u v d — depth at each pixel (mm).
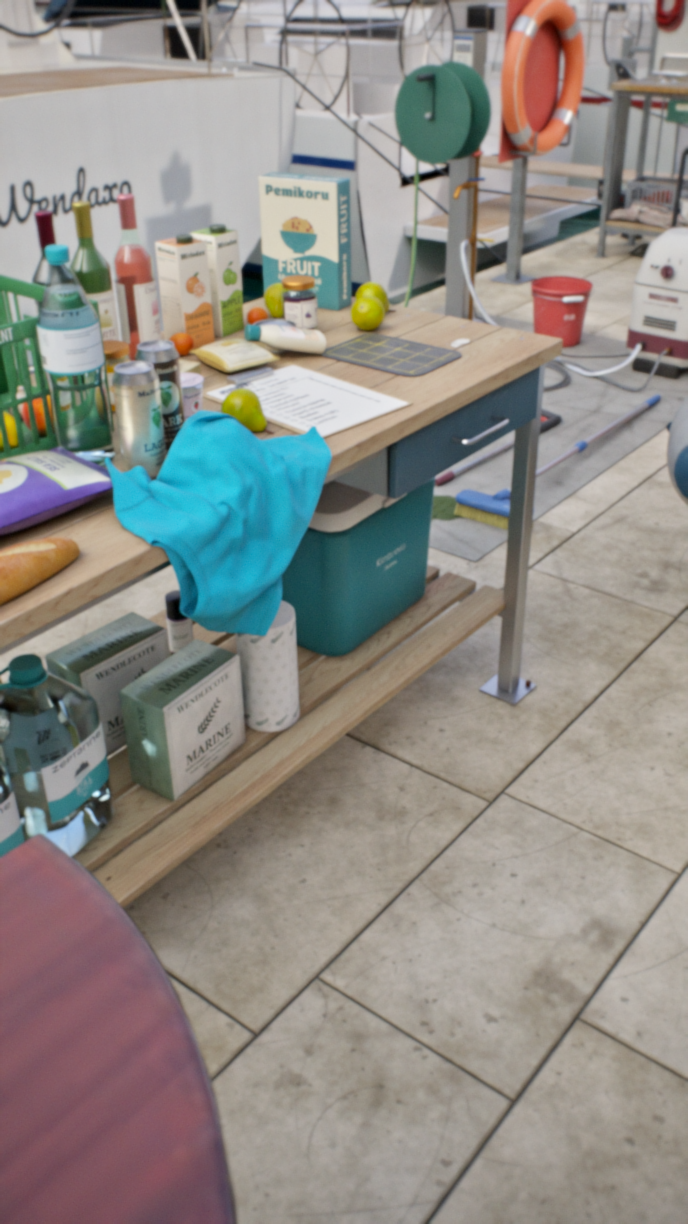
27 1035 779
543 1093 1717
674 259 4337
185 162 6357
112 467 1571
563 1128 1666
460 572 3148
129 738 1924
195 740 1934
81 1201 675
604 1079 1737
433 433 1967
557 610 2962
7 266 5648
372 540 2253
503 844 2195
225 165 6607
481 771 2389
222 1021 1840
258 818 2269
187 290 2131
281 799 2319
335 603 2245
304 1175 1608
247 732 2106
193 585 1559
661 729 2509
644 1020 1831
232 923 2025
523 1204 1566
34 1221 665
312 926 2017
